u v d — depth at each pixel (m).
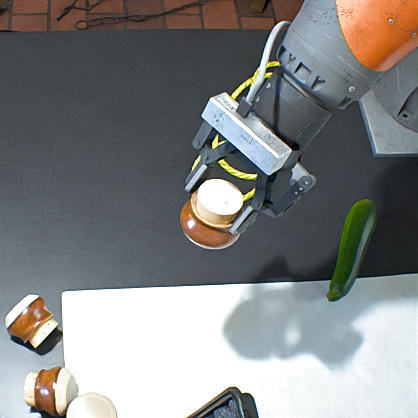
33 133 1.219
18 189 1.166
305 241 1.144
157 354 1.043
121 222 1.146
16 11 2.288
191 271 1.111
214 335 1.062
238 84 1.290
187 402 1.012
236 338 1.059
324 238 1.148
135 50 1.317
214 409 0.771
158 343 1.052
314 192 1.189
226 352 1.048
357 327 1.076
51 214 1.147
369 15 0.596
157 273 1.107
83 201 1.161
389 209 1.180
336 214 1.171
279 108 0.674
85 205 1.157
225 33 1.349
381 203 1.185
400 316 1.086
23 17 2.276
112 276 1.101
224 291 1.096
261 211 0.729
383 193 1.195
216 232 0.758
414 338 1.068
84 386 1.017
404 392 1.027
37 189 1.168
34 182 1.174
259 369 1.038
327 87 0.643
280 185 1.192
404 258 1.137
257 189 0.723
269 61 1.321
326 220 1.164
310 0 0.642
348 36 0.613
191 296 1.090
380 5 0.588
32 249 1.117
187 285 1.099
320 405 1.015
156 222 1.148
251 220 0.736
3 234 1.127
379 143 1.225
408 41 0.612
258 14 2.331
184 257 1.122
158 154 1.210
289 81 0.673
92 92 1.266
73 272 1.102
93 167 1.192
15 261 1.106
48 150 1.204
